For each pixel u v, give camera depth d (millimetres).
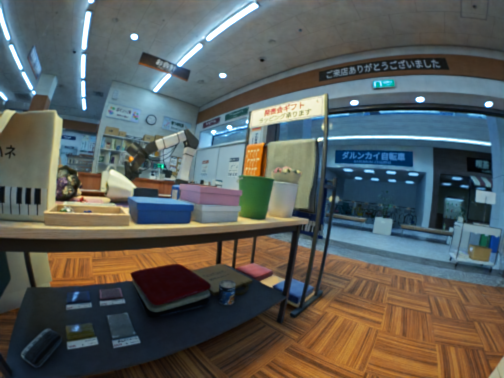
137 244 438
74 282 957
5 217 178
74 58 2284
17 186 202
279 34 2420
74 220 302
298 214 1537
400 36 1635
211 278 1156
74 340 365
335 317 1124
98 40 2043
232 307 892
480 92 1061
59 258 1176
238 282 1151
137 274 831
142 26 2041
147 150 875
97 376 380
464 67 1138
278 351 803
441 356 484
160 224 485
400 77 1973
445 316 839
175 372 569
